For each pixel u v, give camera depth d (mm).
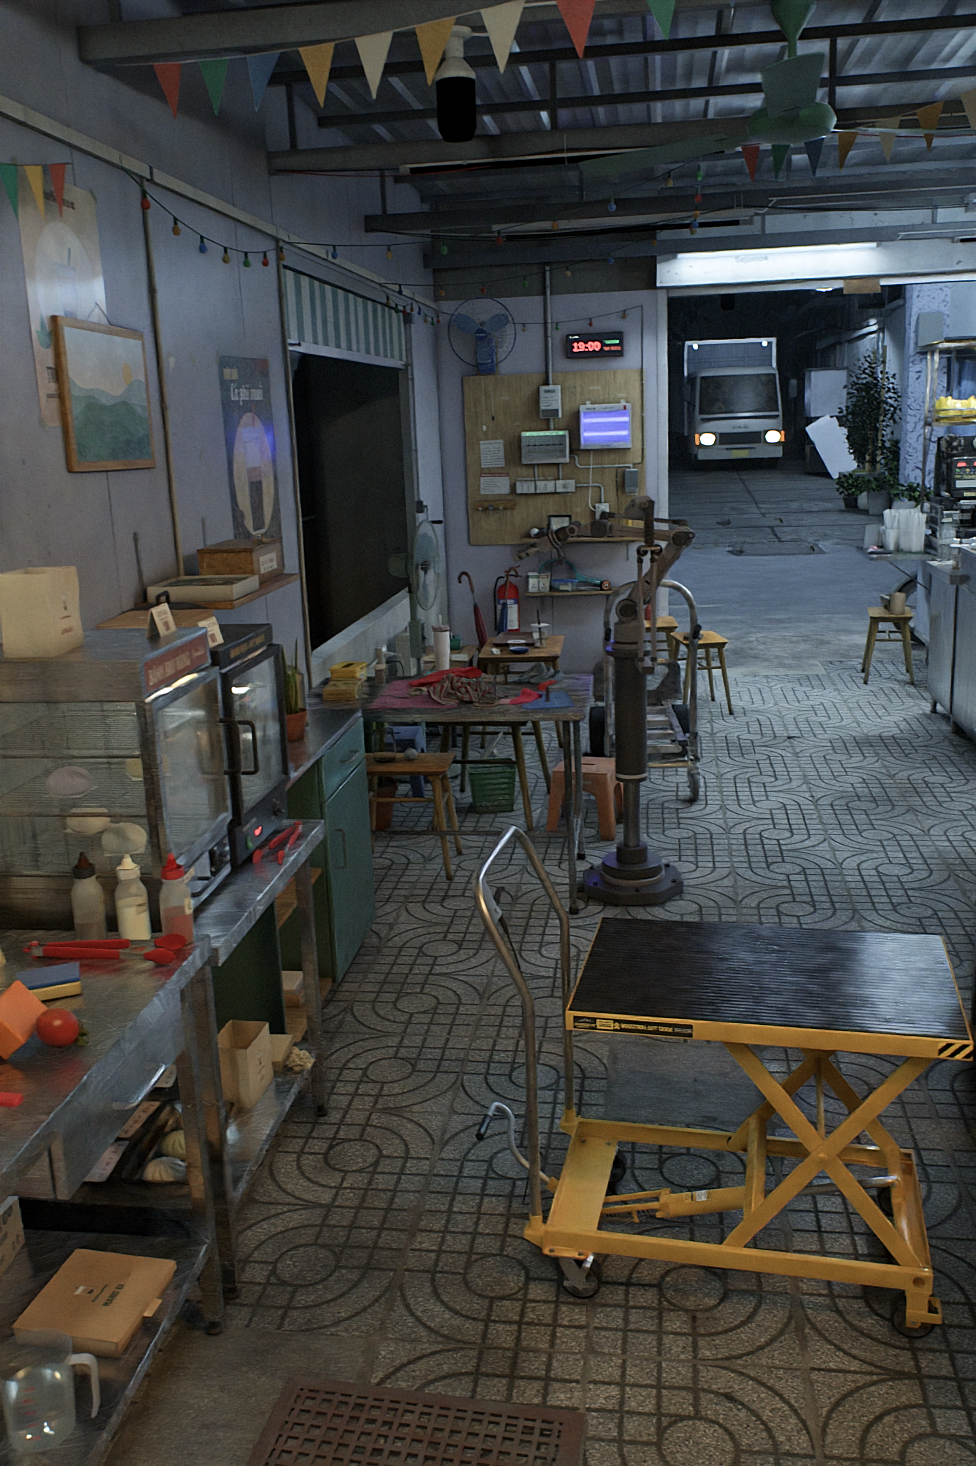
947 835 5020
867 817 5278
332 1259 2617
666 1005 2307
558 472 8051
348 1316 2448
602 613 8250
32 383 2879
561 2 2296
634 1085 3247
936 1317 2296
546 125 5647
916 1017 2225
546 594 8070
